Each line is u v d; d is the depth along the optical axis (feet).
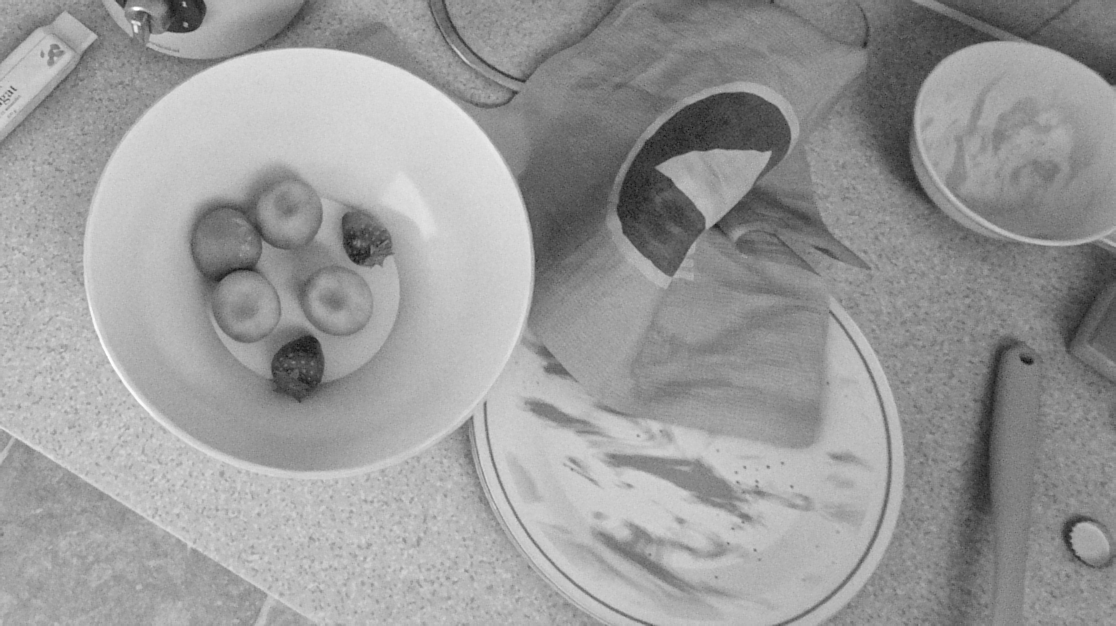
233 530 2.507
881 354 2.619
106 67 2.938
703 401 2.480
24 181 2.825
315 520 2.511
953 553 2.456
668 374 2.531
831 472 2.441
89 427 2.597
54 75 2.858
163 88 2.912
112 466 2.564
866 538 2.361
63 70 2.877
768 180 2.769
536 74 2.844
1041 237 2.555
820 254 2.710
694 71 2.627
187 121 2.556
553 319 2.431
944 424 2.557
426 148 2.571
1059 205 2.647
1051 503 2.490
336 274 2.500
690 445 2.484
